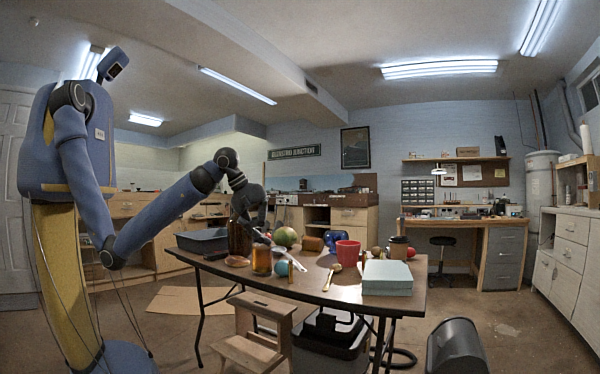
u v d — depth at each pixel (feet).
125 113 9.046
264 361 2.921
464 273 8.125
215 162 1.978
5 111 2.034
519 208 5.937
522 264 5.384
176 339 3.983
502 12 3.014
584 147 2.852
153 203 1.872
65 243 1.899
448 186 8.674
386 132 10.096
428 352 2.270
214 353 3.792
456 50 5.094
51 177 1.474
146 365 2.300
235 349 3.155
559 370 1.451
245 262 2.900
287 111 11.125
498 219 5.929
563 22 2.117
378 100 9.509
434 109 9.034
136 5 2.490
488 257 6.015
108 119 2.382
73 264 2.024
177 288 6.853
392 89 8.308
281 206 10.257
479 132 8.064
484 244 6.175
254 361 2.894
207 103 9.479
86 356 1.612
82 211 1.556
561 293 3.053
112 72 2.212
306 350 2.931
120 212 6.067
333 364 2.711
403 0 3.664
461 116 8.447
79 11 1.836
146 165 15.393
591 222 2.301
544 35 2.807
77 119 1.509
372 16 4.363
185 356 3.464
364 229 8.453
